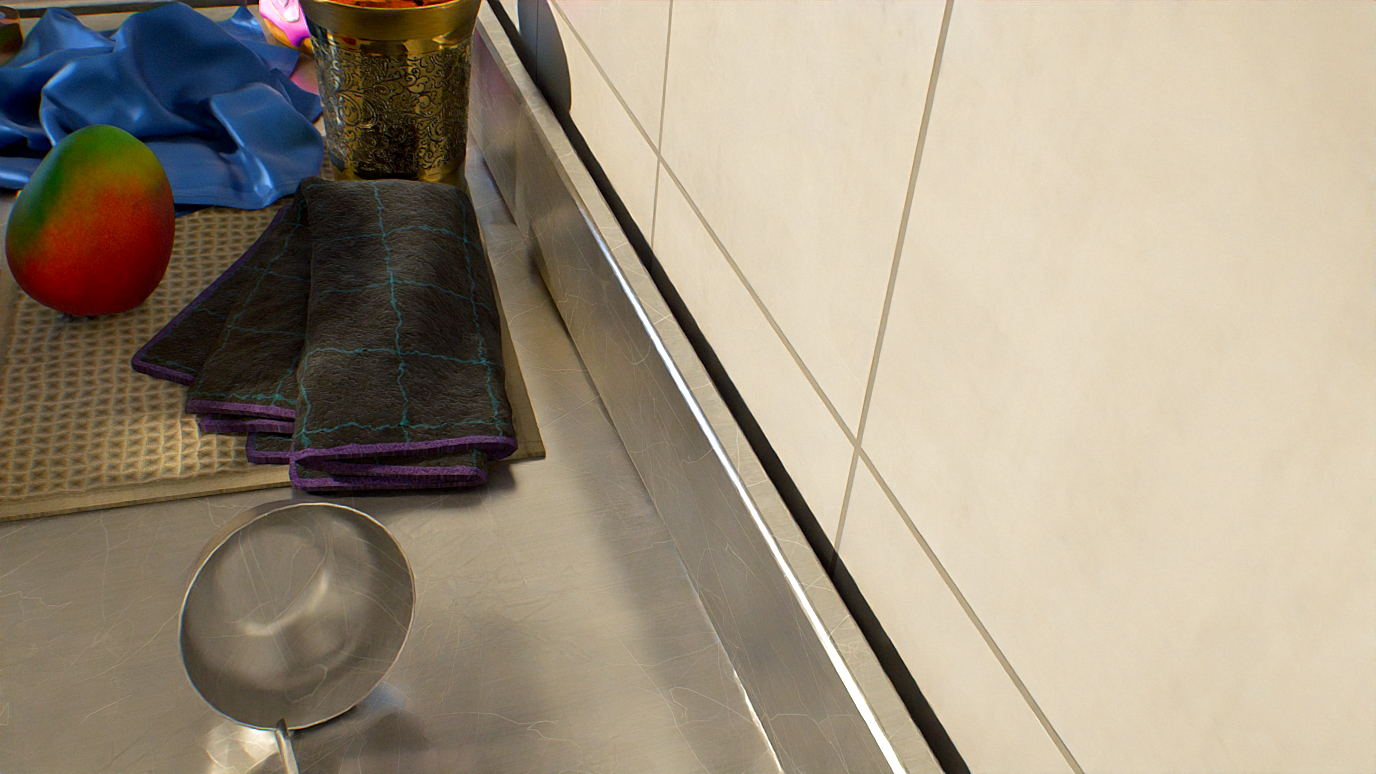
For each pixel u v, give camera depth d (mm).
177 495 571
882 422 430
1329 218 248
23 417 599
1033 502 355
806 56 442
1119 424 316
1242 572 284
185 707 490
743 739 502
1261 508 276
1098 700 341
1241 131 266
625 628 539
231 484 578
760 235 500
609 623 540
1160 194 291
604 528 582
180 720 485
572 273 663
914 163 387
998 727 390
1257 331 270
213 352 622
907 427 415
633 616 545
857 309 435
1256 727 287
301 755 479
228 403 596
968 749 409
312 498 580
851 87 416
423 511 580
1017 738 381
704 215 552
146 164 637
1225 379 280
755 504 484
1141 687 323
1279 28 253
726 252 535
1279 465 270
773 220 487
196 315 662
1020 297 347
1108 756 340
